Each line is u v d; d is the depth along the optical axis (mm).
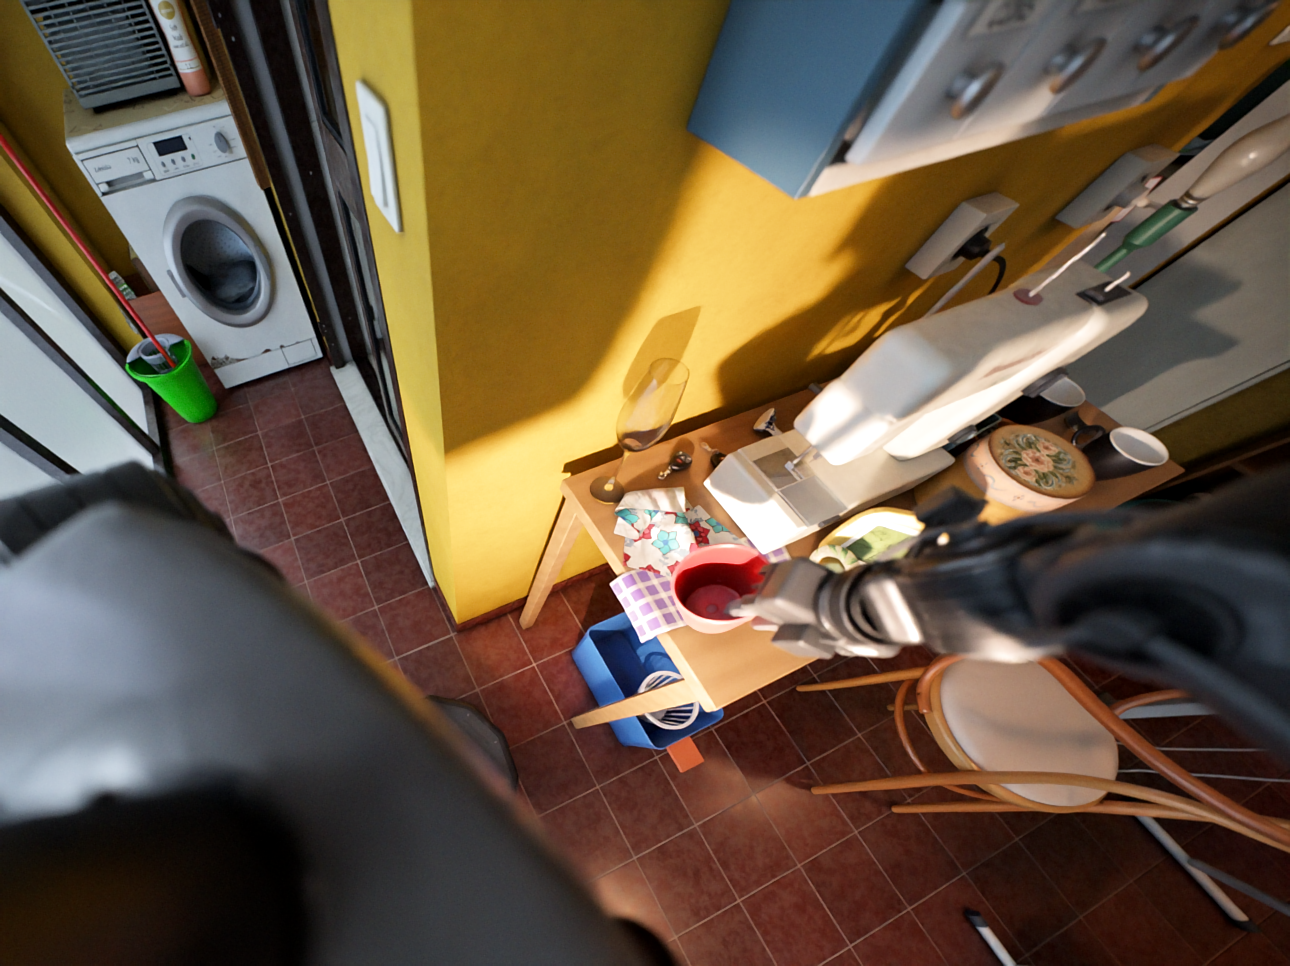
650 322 499
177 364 1656
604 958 75
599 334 484
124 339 1720
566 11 240
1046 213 620
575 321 453
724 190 383
